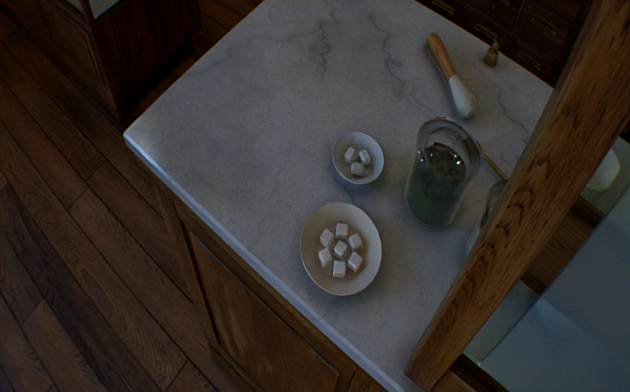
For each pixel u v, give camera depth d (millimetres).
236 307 887
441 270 595
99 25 1627
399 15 897
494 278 317
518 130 741
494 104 772
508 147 719
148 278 1580
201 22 2369
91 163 1844
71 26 1729
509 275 304
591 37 180
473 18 2078
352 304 567
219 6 2451
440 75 804
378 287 580
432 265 599
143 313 1509
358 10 899
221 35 2312
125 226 1688
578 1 1657
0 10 2465
